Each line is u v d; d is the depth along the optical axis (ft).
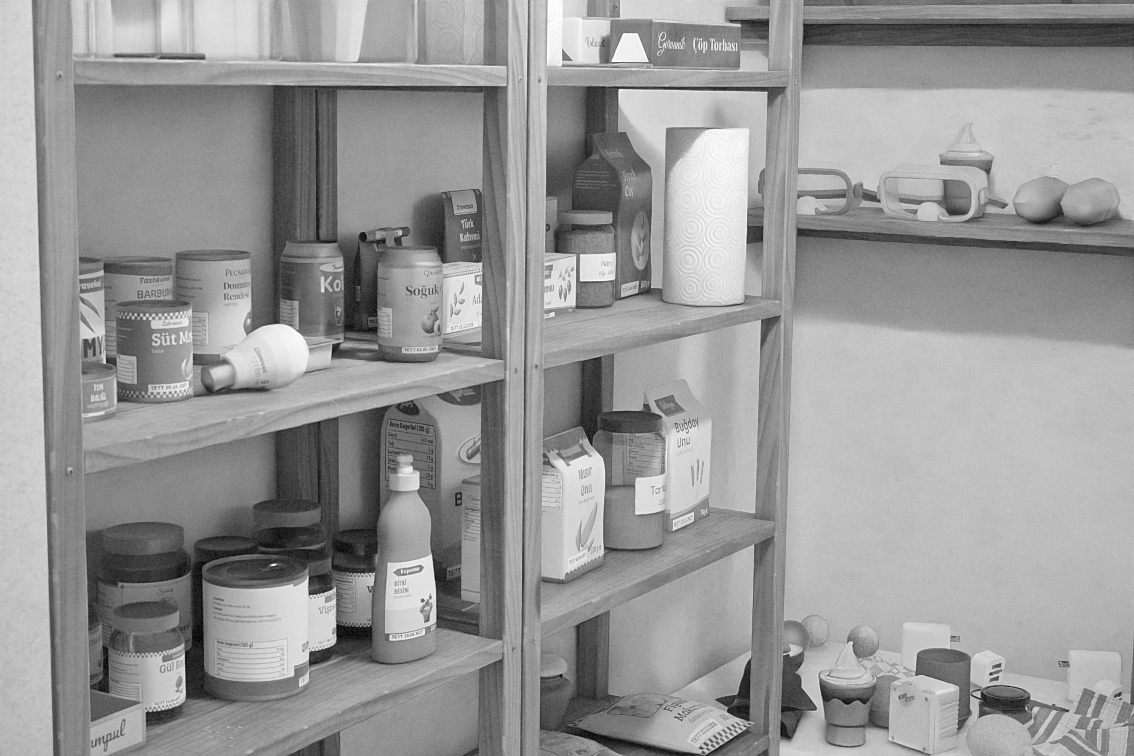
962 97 10.255
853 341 10.756
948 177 9.520
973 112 10.234
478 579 7.171
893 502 10.751
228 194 6.821
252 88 6.878
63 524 4.870
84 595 4.956
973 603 10.579
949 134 10.318
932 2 9.524
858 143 10.594
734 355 10.395
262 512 6.814
